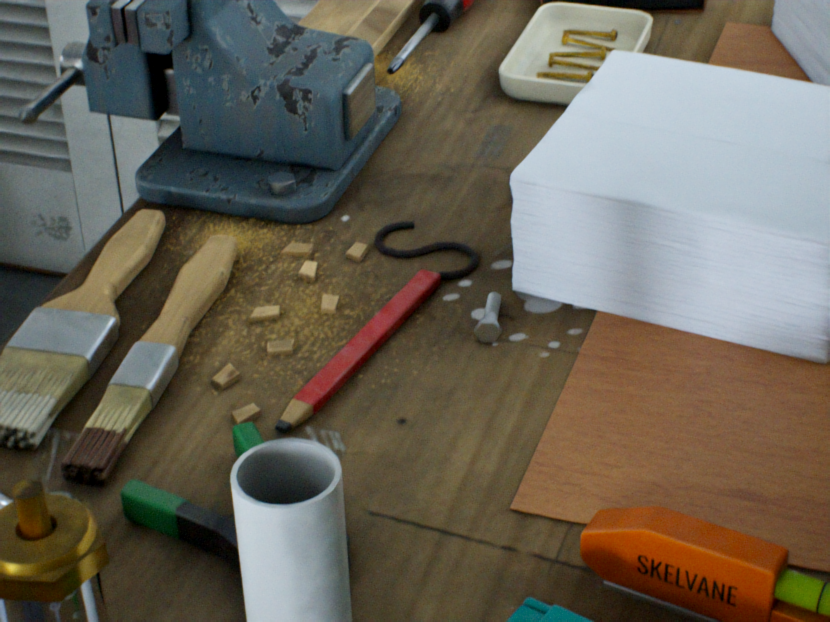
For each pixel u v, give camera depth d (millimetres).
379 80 1181
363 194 1049
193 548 779
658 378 876
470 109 1141
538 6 1281
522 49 1190
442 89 1168
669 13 1263
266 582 591
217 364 901
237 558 756
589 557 744
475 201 1038
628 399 862
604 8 1226
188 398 876
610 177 901
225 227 1020
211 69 1031
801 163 905
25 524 585
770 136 929
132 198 2521
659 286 902
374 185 1058
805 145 920
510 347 906
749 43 1212
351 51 1058
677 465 816
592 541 738
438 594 749
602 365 887
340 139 1040
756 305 881
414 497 805
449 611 740
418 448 836
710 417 847
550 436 838
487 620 734
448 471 820
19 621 594
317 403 859
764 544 708
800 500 792
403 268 976
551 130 945
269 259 988
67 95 2456
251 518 577
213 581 760
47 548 583
